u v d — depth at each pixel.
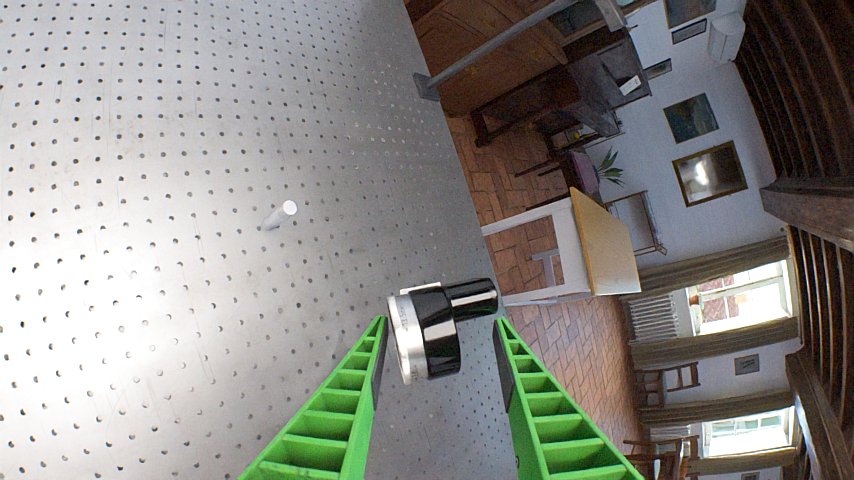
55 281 0.207
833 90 1.145
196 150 0.345
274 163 0.419
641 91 2.586
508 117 2.660
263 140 0.414
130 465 0.212
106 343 0.233
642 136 3.942
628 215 4.220
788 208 1.983
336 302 0.438
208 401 0.291
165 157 0.315
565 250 1.403
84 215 0.240
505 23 1.275
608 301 3.887
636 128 3.975
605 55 1.810
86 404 0.201
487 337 0.653
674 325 3.840
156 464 0.230
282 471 0.074
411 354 0.128
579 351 2.860
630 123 4.014
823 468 1.227
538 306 2.460
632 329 4.331
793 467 2.483
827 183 1.407
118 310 0.250
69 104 0.234
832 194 1.168
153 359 0.263
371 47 0.624
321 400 0.105
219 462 0.276
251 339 0.345
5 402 0.139
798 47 1.277
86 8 0.244
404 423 0.460
